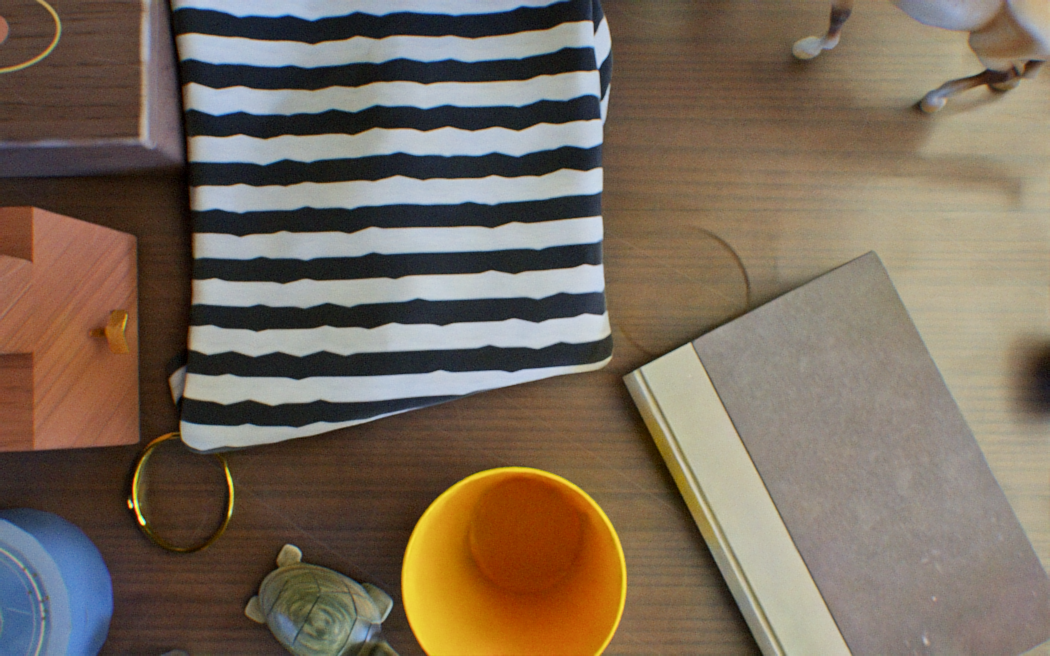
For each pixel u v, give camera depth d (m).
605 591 0.366
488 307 0.445
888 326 0.448
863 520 0.442
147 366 0.473
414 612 0.339
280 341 0.449
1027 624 0.439
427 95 0.446
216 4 0.436
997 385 0.471
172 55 0.442
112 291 0.451
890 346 0.448
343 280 0.448
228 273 0.455
